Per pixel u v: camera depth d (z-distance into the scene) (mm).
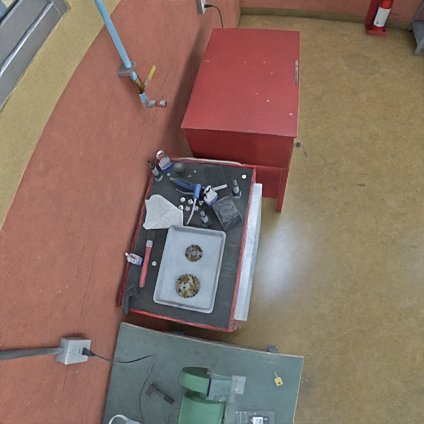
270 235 2000
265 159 1435
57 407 722
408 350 1581
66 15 609
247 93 1331
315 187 2095
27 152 582
